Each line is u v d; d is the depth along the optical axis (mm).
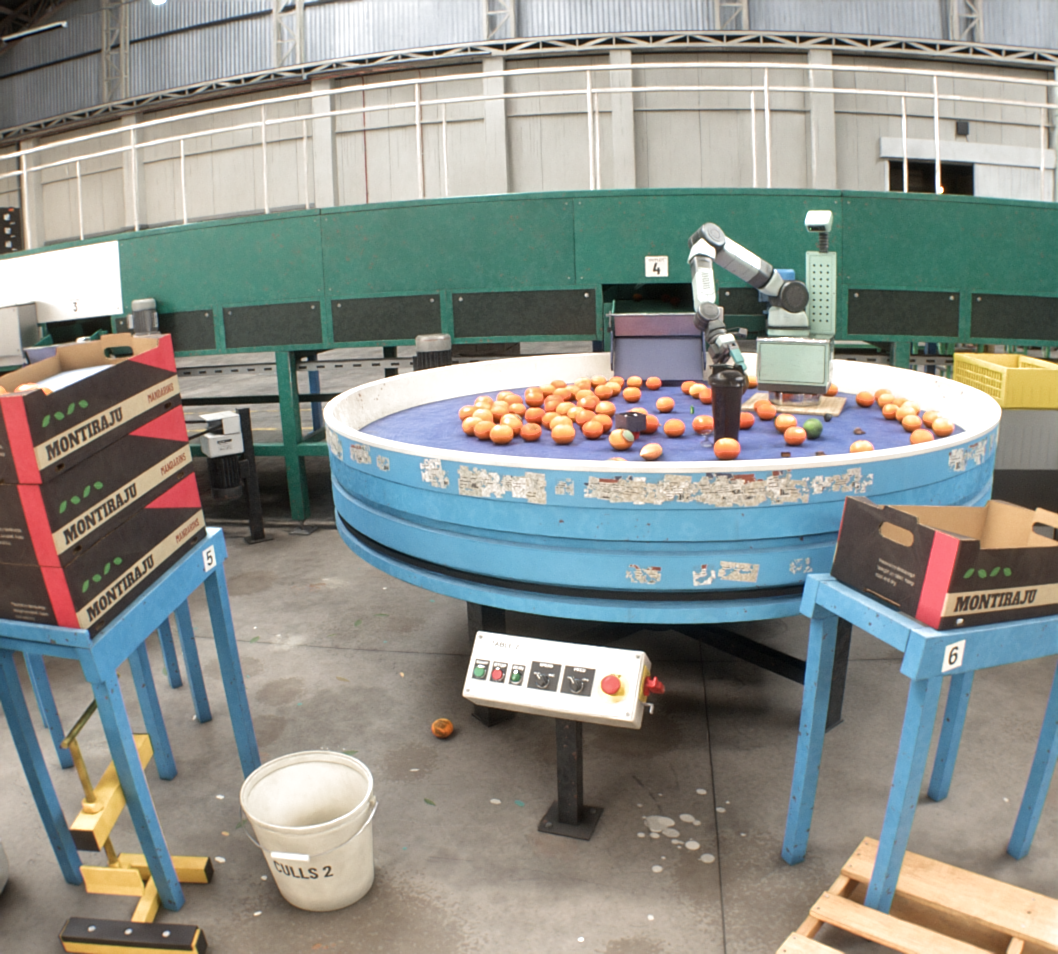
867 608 1357
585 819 1894
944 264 3393
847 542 1478
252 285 3860
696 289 2526
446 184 6311
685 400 3007
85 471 1370
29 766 1490
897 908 1472
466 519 1754
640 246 3573
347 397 2646
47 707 1992
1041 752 1509
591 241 3596
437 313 3780
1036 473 2988
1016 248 3317
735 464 1560
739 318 3566
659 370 3354
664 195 3500
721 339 2420
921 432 2108
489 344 8406
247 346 3950
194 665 2302
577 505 1630
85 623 1355
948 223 3341
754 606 1642
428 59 16218
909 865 1481
